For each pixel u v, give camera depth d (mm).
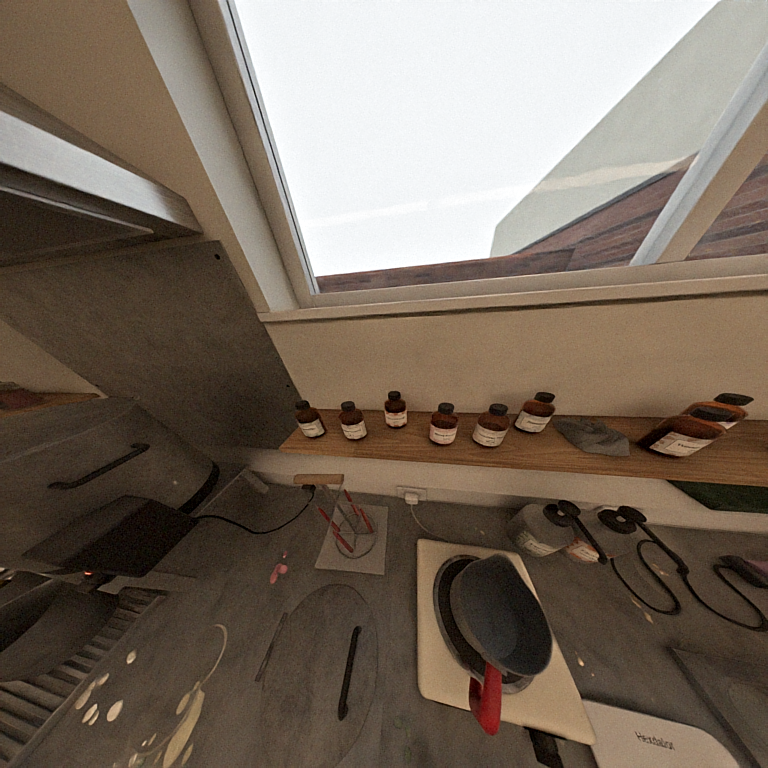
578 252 2250
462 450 330
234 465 558
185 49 216
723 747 235
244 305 345
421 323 325
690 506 422
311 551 469
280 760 246
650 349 302
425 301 285
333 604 372
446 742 254
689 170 267
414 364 380
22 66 204
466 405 432
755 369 300
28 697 298
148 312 383
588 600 364
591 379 349
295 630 345
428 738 257
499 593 338
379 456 337
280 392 486
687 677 285
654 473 265
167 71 201
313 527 521
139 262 320
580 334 302
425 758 246
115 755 260
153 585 360
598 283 331
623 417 387
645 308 268
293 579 421
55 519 276
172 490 392
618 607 353
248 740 262
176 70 208
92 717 286
